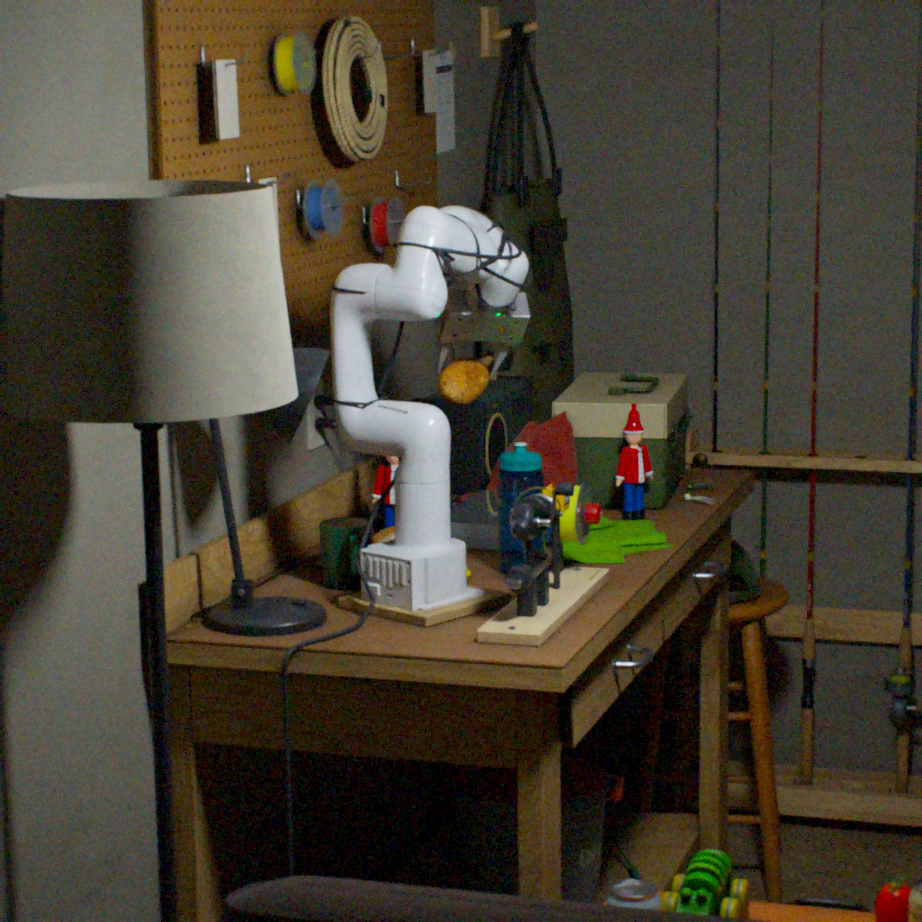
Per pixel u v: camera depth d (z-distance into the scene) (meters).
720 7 4.933
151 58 3.186
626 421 4.011
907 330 4.937
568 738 3.215
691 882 2.892
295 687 3.233
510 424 4.317
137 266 2.587
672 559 3.698
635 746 5.294
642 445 3.947
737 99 4.957
